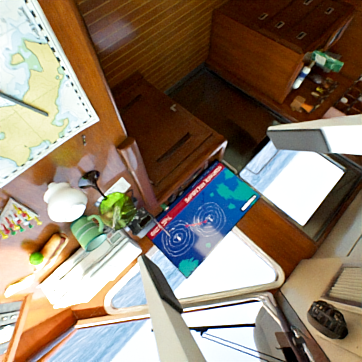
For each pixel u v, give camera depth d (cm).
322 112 202.6
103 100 54.8
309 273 130.2
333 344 80.1
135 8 141.3
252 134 204.5
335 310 78.8
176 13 167.3
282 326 104.2
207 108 218.7
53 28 37.1
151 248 160.1
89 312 145.6
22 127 44.2
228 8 189.4
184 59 209.4
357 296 87.2
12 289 78.8
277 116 211.6
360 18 184.3
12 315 83.8
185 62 213.5
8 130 42.6
